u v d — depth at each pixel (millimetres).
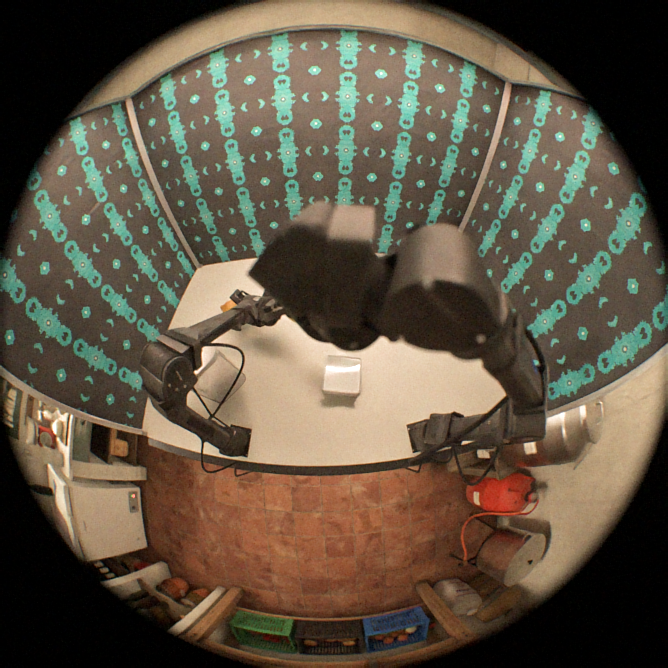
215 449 488
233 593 406
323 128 448
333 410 573
